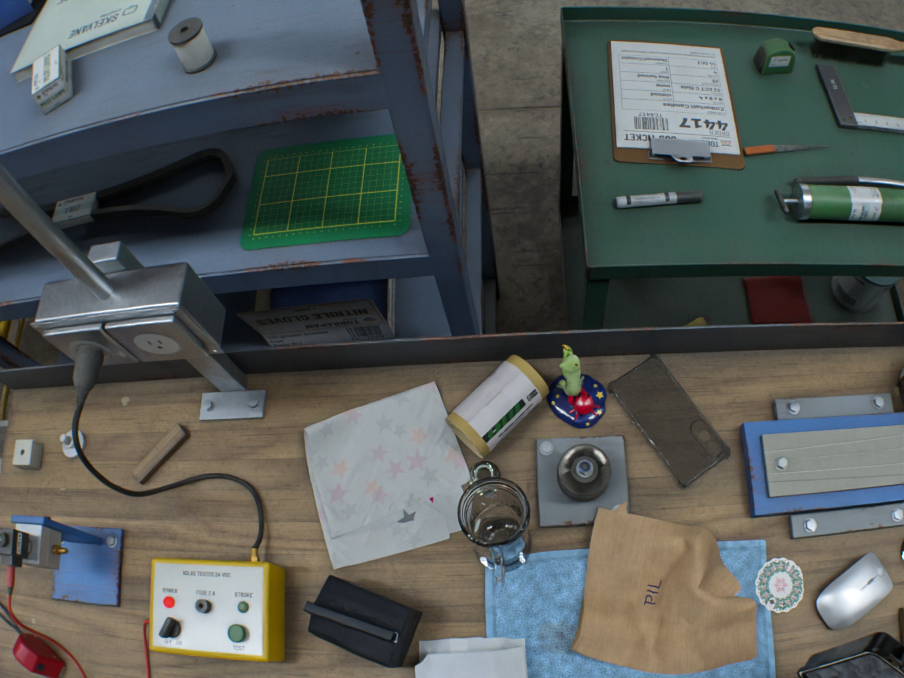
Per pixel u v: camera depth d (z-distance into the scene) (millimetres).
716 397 905
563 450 872
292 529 853
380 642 721
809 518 831
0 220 935
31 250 906
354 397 914
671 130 1152
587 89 1196
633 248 1073
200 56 573
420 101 612
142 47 612
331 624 727
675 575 787
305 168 927
